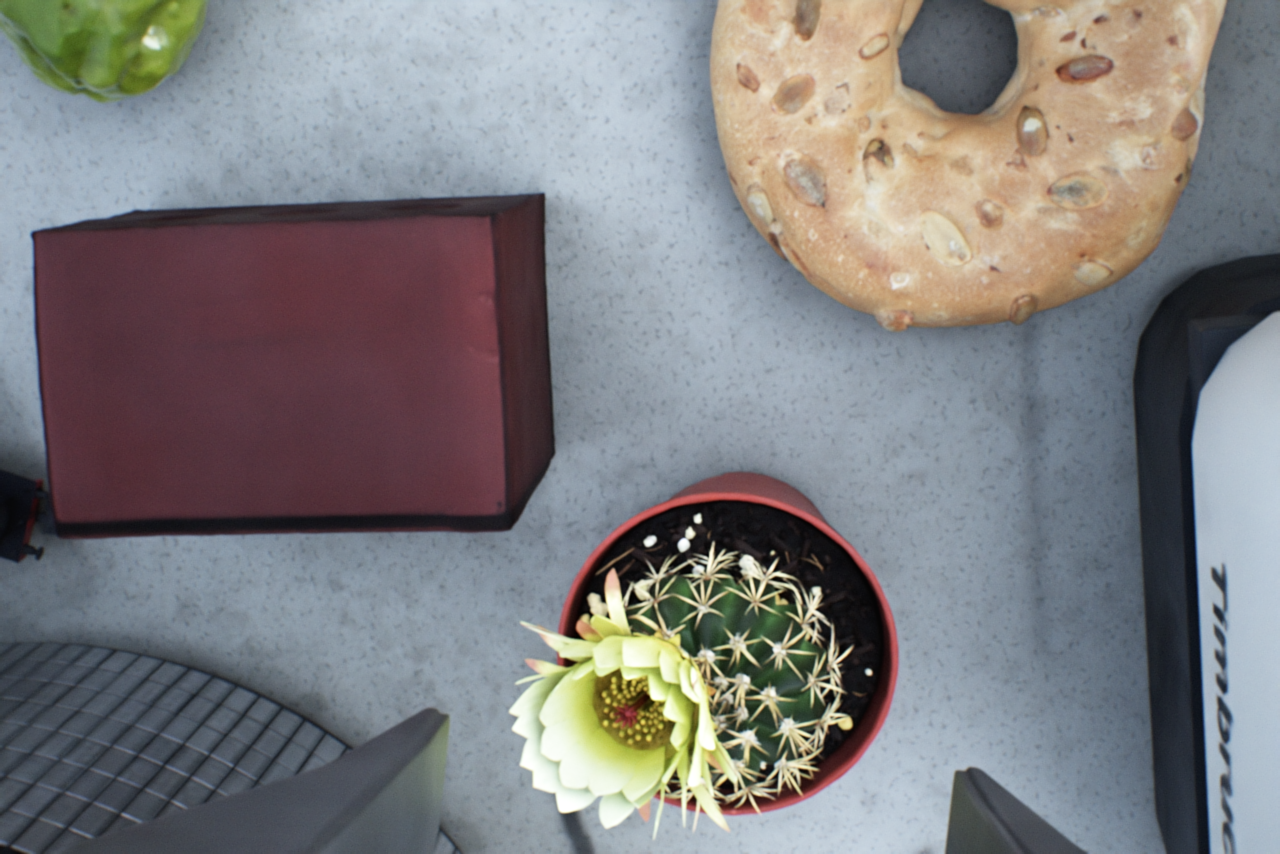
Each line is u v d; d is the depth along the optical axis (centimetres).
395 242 26.2
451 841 33.4
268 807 13.5
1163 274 30.3
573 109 30.5
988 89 29.8
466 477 27.0
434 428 26.8
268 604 33.4
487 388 26.6
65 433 27.3
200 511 27.6
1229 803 25.0
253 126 31.1
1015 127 27.7
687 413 31.7
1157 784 31.6
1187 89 27.0
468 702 33.5
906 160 28.1
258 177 31.4
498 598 32.9
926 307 28.2
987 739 32.7
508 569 32.7
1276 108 29.4
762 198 28.4
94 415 27.3
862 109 28.0
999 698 32.5
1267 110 29.4
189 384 27.0
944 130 28.4
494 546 32.7
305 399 26.9
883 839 33.4
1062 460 31.2
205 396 27.1
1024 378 30.9
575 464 32.1
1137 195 27.2
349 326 26.6
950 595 32.1
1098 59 26.9
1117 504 31.3
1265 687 22.7
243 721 31.6
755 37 27.6
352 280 26.4
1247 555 22.6
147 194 31.6
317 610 33.3
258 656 33.7
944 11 29.5
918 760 32.9
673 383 31.6
